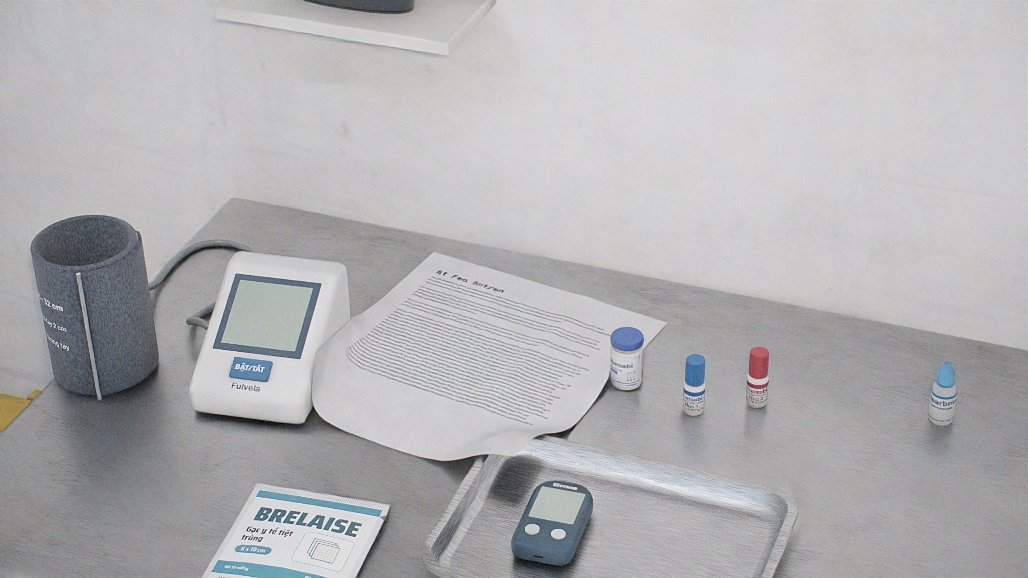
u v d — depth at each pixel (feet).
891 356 5.856
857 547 5.132
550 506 5.180
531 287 6.202
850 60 5.667
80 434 5.598
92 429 5.617
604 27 5.911
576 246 6.392
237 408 5.603
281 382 5.583
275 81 6.485
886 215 5.899
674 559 5.096
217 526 5.246
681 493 5.315
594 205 6.277
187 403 5.715
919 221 5.868
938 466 5.411
